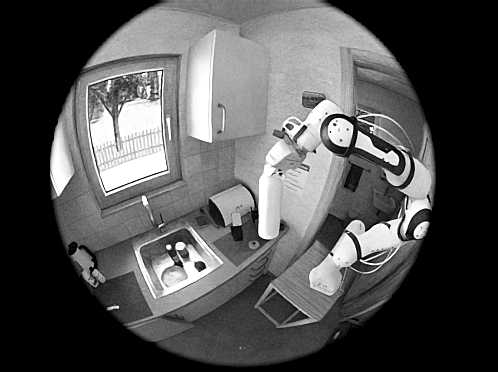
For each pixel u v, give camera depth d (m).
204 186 1.106
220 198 1.025
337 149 0.269
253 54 0.589
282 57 0.616
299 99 0.668
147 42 0.380
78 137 0.348
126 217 0.694
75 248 0.278
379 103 1.136
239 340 0.624
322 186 0.731
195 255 0.904
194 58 0.563
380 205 1.282
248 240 0.877
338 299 0.891
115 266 0.486
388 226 0.269
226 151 1.137
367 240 0.321
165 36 0.426
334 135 0.259
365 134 0.221
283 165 0.436
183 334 0.594
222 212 0.960
